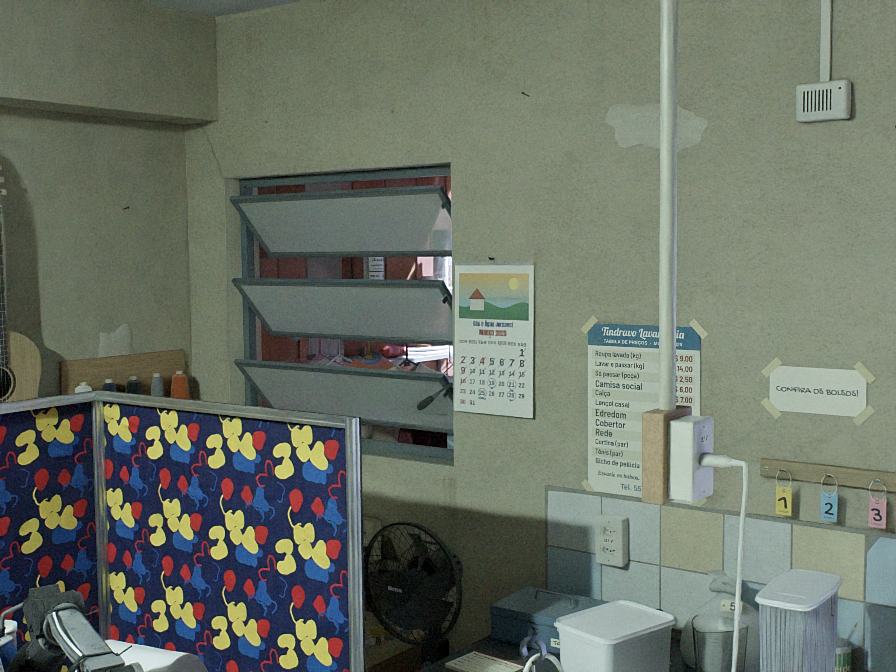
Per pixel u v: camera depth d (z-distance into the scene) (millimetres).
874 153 2292
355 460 2082
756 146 2443
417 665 3030
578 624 2324
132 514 2500
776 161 2419
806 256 2393
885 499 2295
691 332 2562
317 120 3232
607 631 2280
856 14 2294
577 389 2762
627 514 2693
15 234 3118
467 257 2938
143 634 2507
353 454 2077
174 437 2398
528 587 2768
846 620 2388
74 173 3264
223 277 3522
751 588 2514
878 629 2348
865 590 2360
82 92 3086
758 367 2476
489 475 2942
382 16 3058
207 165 3533
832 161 2346
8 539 2369
